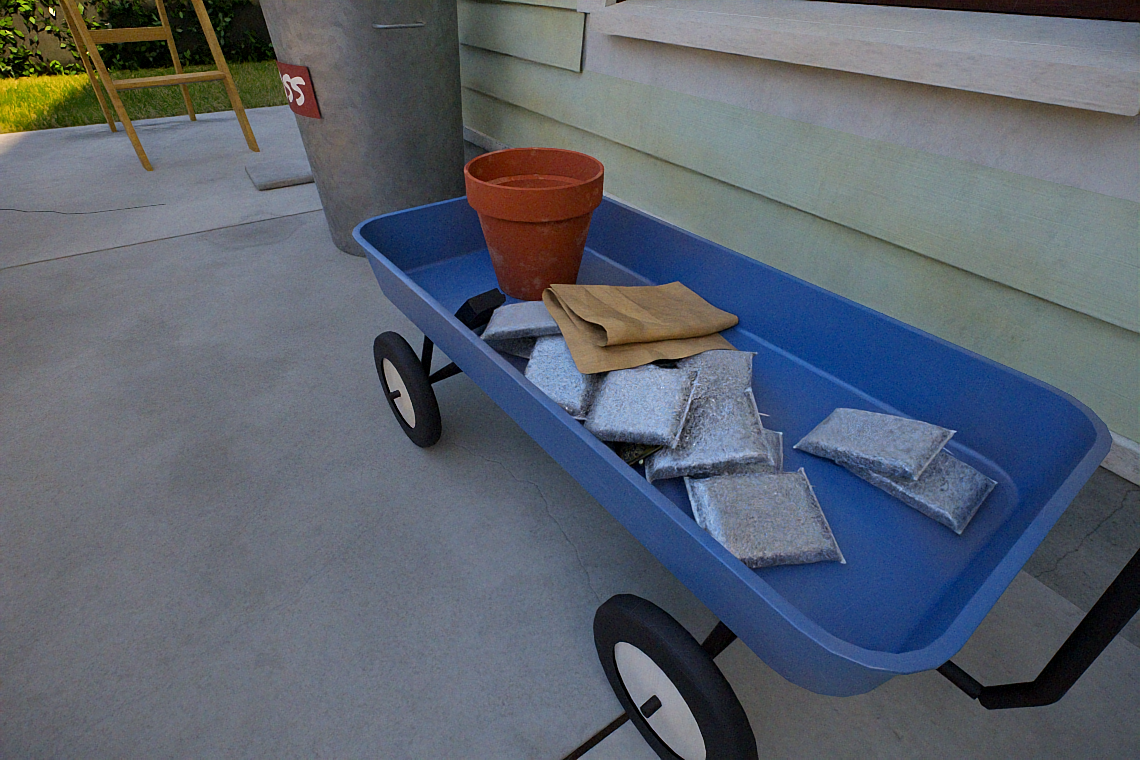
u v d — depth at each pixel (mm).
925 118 711
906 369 637
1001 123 647
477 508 848
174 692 633
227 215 1793
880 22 741
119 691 633
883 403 665
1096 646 398
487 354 579
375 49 1231
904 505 546
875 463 540
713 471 558
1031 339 683
